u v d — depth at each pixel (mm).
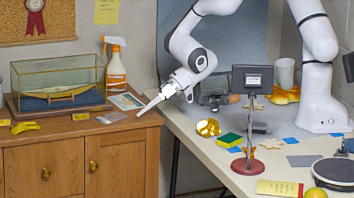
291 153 3376
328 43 3380
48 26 3672
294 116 3686
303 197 3031
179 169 4158
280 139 3482
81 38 3756
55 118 3481
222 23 3944
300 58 3975
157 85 3965
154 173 3583
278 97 3781
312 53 3410
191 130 3537
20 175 3369
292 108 3761
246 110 3728
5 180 3353
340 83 3709
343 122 3565
